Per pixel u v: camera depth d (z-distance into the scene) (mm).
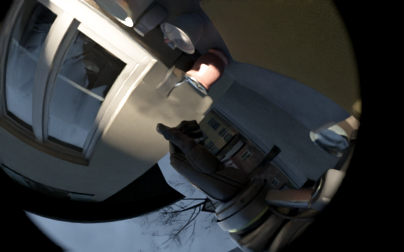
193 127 144
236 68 238
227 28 134
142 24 223
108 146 652
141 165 1015
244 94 2239
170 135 112
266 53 109
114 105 599
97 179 822
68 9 201
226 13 107
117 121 589
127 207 1975
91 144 643
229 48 178
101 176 820
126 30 286
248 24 96
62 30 241
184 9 173
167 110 739
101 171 772
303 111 100
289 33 52
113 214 1410
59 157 458
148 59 560
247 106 2675
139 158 915
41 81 268
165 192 3704
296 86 95
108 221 1068
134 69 553
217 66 220
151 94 610
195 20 154
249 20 89
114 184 1055
